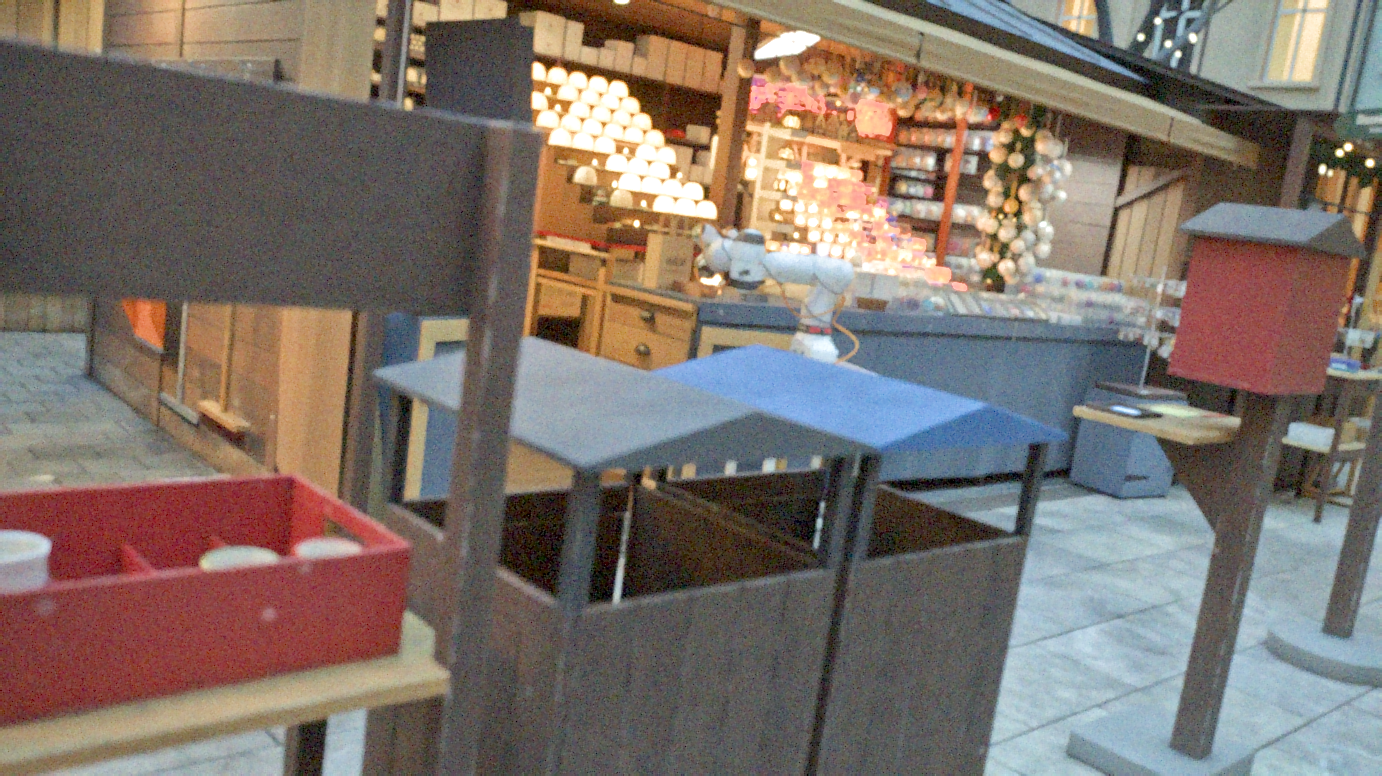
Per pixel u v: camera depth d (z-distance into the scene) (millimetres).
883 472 5479
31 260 915
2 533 1226
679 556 1803
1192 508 6307
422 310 1155
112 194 944
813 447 1456
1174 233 7119
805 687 1584
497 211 1144
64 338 6646
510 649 1357
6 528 1227
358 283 1103
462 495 1197
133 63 934
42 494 1244
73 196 925
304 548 1280
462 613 1211
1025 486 1889
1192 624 4221
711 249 4046
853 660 1646
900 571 1676
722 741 1491
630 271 5313
